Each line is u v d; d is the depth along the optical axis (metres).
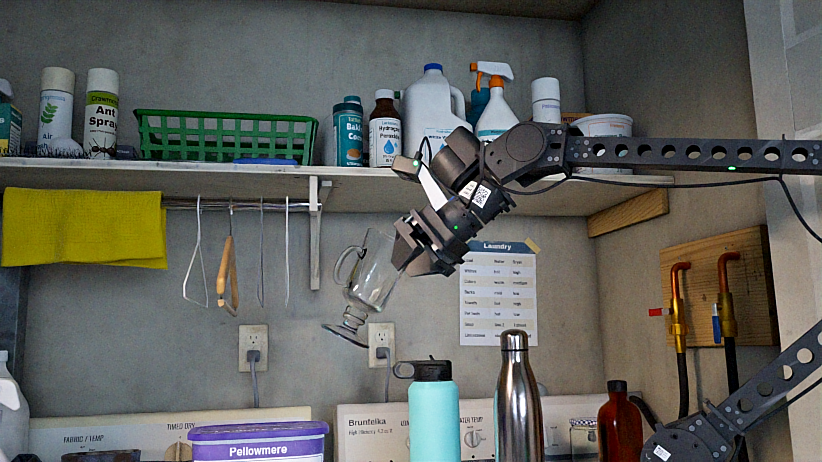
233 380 1.704
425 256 0.961
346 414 1.566
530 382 1.131
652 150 0.829
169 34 1.813
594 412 1.680
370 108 1.893
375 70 1.915
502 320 1.870
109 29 1.784
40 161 1.309
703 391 1.473
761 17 1.022
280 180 1.458
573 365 1.891
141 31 1.800
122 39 1.786
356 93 1.892
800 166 0.760
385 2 1.929
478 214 0.905
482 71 1.587
